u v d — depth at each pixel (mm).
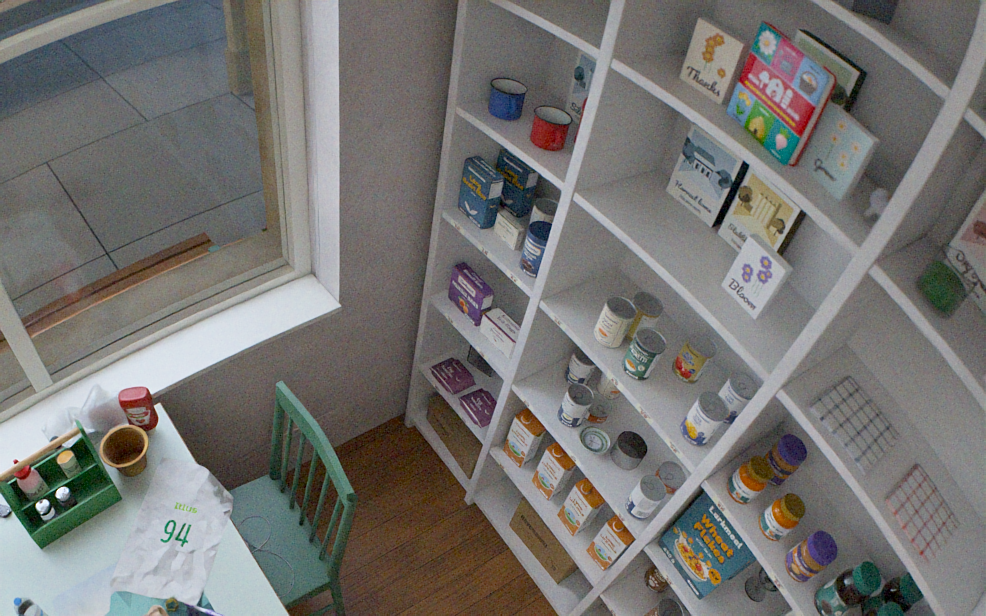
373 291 1951
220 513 1696
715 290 1099
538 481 2067
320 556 1943
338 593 2052
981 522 900
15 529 1708
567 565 2174
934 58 461
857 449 949
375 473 2580
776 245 1042
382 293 1980
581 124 1065
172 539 1675
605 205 1190
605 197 1201
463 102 1341
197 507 1706
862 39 604
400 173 1571
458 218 1642
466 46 1188
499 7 1110
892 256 709
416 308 2132
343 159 1448
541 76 1346
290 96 1375
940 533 884
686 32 879
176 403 1935
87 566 1660
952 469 932
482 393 2198
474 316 1893
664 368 1440
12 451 1769
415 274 1975
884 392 1011
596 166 1160
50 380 1792
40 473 1718
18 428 1797
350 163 1469
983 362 635
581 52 1156
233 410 2110
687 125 1104
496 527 2404
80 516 1674
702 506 1412
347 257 1767
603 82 949
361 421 2567
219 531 1678
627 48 883
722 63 780
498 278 2000
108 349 1844
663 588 1915
